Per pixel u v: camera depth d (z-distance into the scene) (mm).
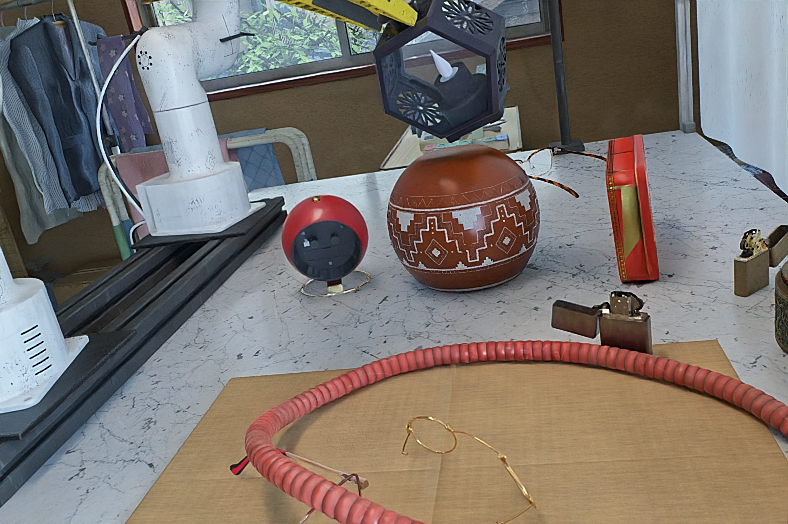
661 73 2720
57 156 2675
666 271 708
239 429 557
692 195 919
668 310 628
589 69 2754
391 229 752
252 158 1810
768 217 798
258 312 800
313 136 3018
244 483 488
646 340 536
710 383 479
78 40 2717
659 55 2698
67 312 792
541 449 465
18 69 2543
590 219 901
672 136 1249
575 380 538
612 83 2760
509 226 704
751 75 956
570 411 500
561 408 506
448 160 723
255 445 430
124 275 892
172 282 836
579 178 1095
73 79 2778
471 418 514
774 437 442
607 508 403
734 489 400
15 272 2869
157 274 966
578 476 434
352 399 570
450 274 721
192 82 976
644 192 650
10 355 572
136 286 918
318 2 622
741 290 625
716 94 1141
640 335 536
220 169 1019
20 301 584
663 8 2638
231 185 1014
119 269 923
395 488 454
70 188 2773
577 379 539
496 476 447
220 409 593
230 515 458
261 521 446
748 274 618
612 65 2736
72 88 2749
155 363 717
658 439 454
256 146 1798
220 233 980
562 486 427
